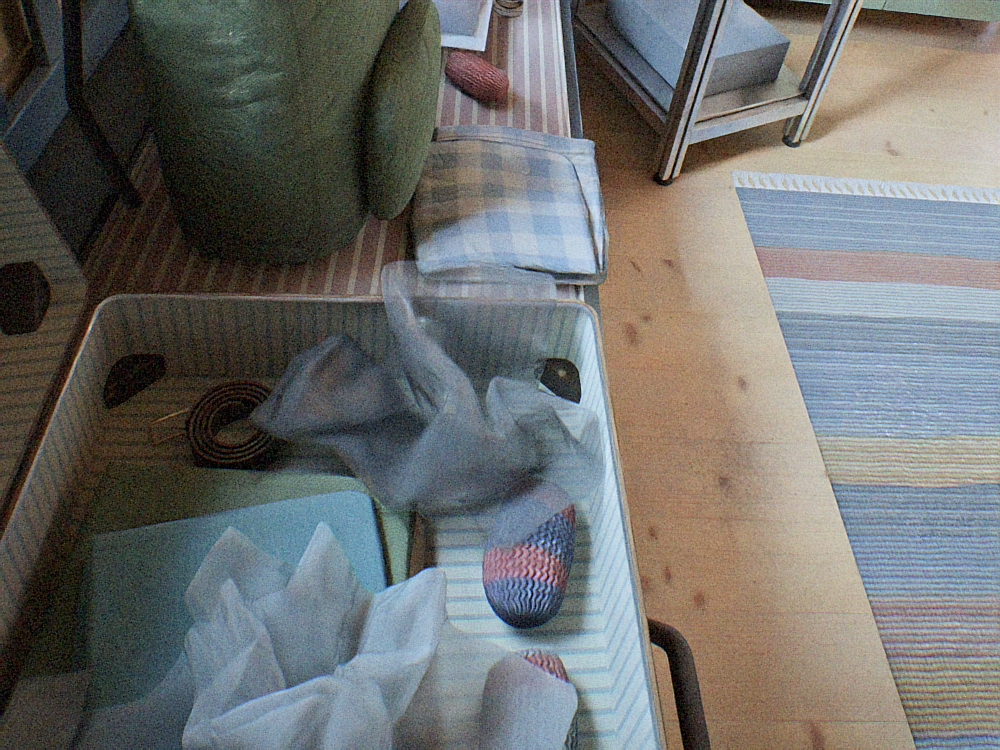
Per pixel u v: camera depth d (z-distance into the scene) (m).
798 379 1.413
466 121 1.066
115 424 0.687
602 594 0.627
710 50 1.563
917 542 1.219
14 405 0.581
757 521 1.216
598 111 1.918
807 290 1.572
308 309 0.695
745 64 1.765
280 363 0.733
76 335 0.762
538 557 0.605
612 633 0.594
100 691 0.490
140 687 0.496
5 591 0.526
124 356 0.705
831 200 1.781
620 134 1.865
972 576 1.192
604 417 0.655
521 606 0.586
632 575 0.552
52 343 0.619
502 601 0.587
